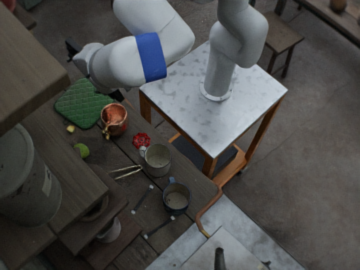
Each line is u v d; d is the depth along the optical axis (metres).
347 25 1.654
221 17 0.912
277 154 2.087
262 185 1.984
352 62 2.527
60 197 0.583
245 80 1.293
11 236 0.546
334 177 2.030
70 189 0.597
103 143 1.168
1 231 0.549
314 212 1.915
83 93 1.248
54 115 1.211
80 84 1.267
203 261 0.917
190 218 1.067
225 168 1.782
